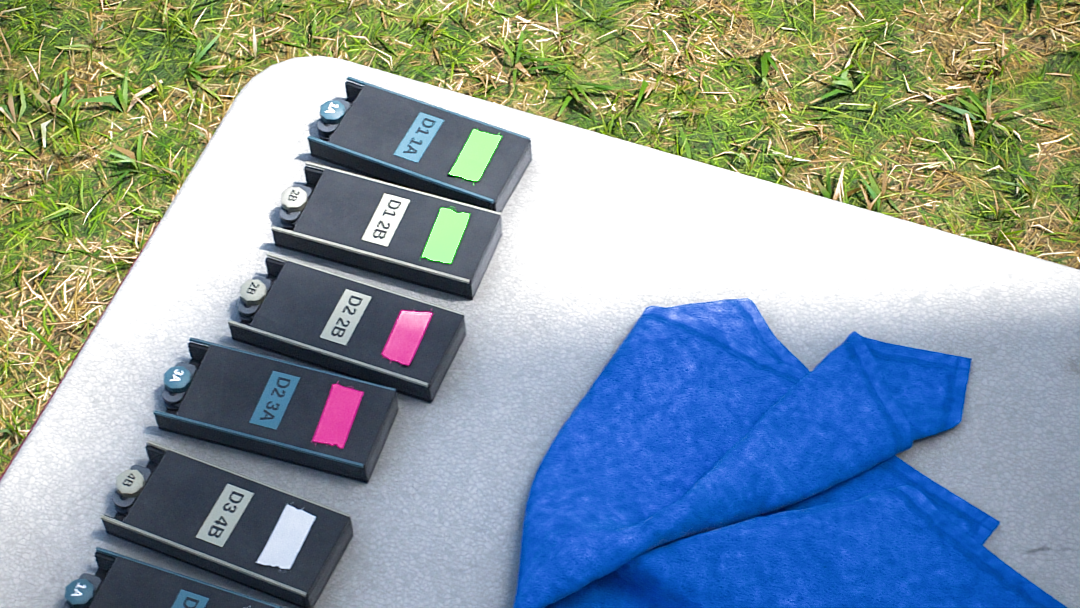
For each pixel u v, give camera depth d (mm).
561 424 1202
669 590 1121
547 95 2301
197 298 1255
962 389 1204
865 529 1142
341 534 1150
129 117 2301
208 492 1165
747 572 1122
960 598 1135
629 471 1170
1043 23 2333
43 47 2356
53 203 2243
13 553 1169
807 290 1245
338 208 1264
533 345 1230
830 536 1135
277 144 1314
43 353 2144
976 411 1199
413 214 1260
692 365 1203
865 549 1136
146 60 2343
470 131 1292
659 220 1275
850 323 1232
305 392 1197
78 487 1190
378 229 1255
